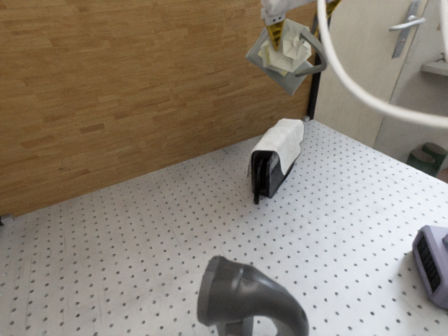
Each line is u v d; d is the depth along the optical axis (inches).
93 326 19.69
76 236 26.36
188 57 28.30
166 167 34.28
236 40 29.74
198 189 30.33
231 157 34.93
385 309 19.10
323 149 34.67
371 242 23.24
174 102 30.15
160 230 25.98
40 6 21.60
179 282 21.58
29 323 20.39
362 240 23.44
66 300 21.41
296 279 21.03
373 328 18.24
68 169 28.90
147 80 27.63
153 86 28.20
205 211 27.48
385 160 31.87
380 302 19.45
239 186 30.18
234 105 34.04
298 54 20.58
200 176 32.22
